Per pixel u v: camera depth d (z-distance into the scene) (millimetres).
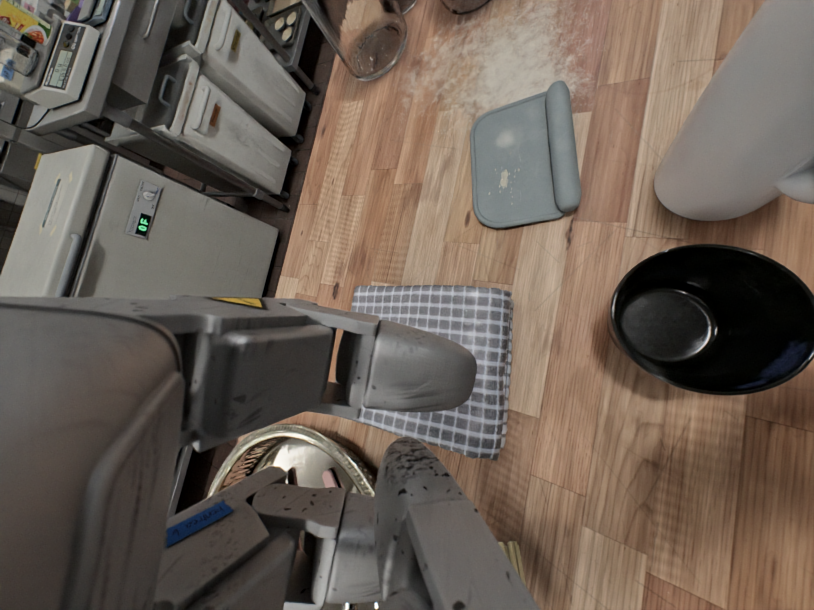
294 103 1710
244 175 1543
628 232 266
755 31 139
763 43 135
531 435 272
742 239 232
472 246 329
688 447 225
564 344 273
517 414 280
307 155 1837
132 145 1460
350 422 359
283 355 57
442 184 359
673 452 228
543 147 307
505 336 245
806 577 192
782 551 198
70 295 1048
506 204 314
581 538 244
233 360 50
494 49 359
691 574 214
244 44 1420
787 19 124
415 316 271
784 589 195
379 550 59
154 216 1218
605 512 240
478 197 329
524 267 300
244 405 52
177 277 1325
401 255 368
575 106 306
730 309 212
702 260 195
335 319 74
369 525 82
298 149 1887
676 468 226
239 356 50
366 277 386
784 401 208
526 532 261
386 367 73
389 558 55
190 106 1260
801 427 203
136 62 1100
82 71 1005
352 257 402
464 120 361
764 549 201
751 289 188
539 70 329
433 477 64
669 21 281
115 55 1033
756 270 180
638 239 262
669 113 268
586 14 317
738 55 149
